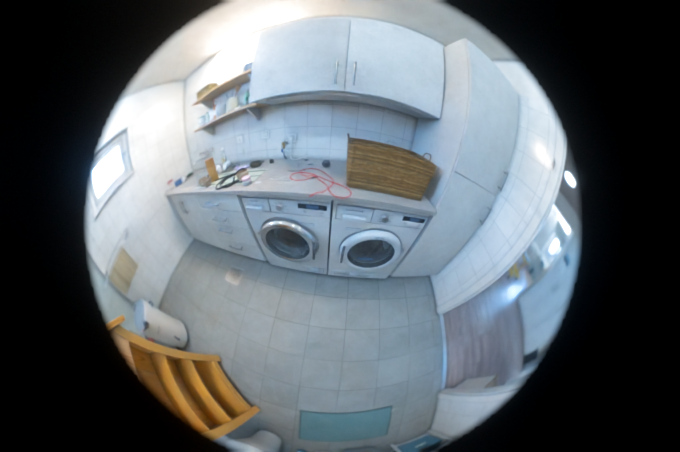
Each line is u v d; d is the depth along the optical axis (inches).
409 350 26.54
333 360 26.28
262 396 10.63
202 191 26.35
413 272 43.85
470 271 26.35
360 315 38.72
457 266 33.47
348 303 42.10
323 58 12.64
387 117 30.96
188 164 39.47
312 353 27.74
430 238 31.26
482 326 21.54
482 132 10.15
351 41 8.30
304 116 33.35
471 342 18.54
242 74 14.52
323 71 15.36
